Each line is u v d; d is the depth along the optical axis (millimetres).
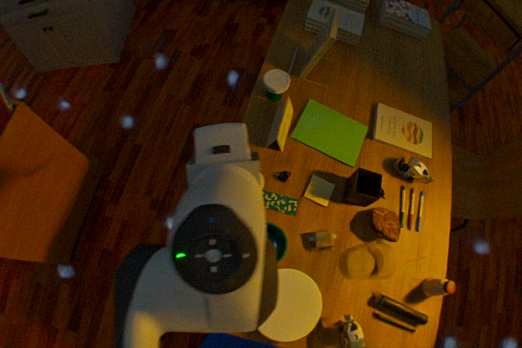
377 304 750
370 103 975
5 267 1288
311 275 765
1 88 722
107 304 1321
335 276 769
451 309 1468
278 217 811
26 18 1253
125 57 1847
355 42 1058
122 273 250
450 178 909
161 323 249
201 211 202
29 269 1313
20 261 1318
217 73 1854
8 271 1284
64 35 1483
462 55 1544
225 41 1959
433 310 754
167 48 1898
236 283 205
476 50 1593
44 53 1580
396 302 727
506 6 1037
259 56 1935
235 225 201
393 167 899
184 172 1606
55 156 1079
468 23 2452
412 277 784
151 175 1581
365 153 905
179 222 202
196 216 201
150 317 242
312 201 835
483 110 2023
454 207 1202
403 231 830
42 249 1096
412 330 721
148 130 1672
